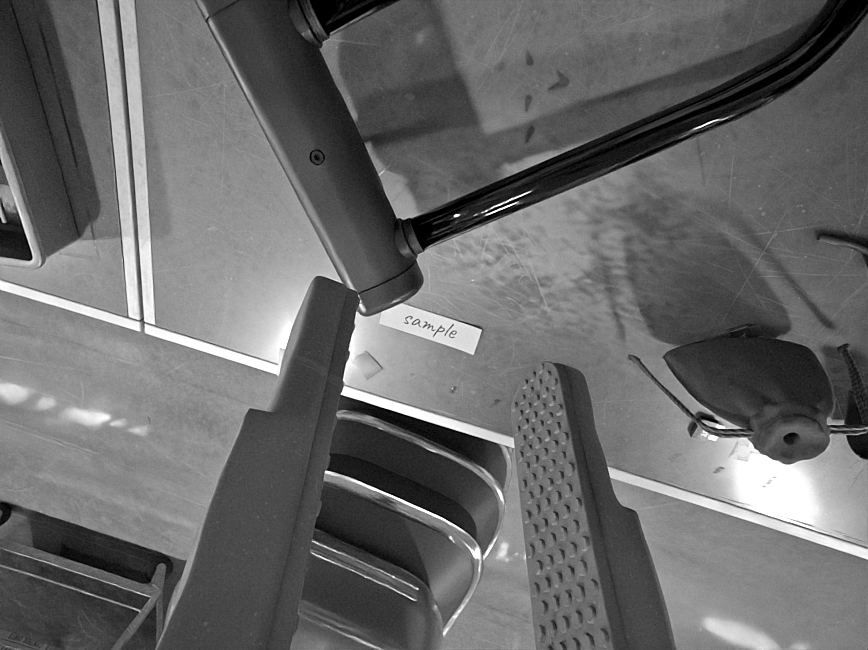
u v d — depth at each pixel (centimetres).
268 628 6.5
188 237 38.3
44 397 169.8
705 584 150.8
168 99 33.8
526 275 34.5
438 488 68.9
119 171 36.8
